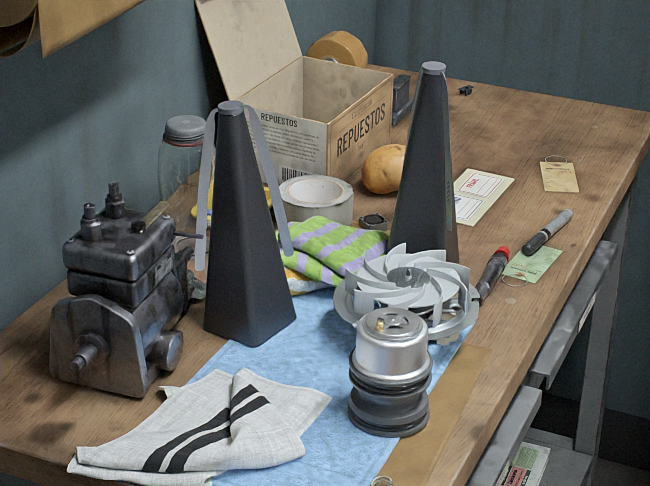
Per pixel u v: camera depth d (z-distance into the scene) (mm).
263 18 2013
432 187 1645
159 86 1837
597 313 2355
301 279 1649
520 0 2432
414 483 1354
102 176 1746
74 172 1681
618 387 2713
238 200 1502
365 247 1694
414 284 1540
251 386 1447
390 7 2545
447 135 1610
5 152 1535
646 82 2403
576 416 2787
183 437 1382
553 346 1742
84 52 1644
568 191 1945
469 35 2504
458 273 1578
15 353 1552
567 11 2405
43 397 1476
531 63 2477
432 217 1660
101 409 1458
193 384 1485
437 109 1608
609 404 2740
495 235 1824
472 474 1507
